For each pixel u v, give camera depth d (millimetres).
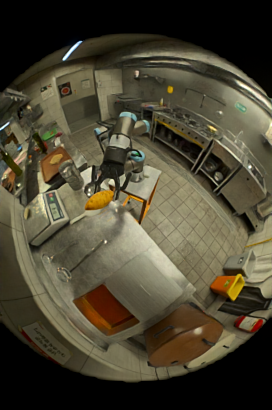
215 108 981
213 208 1550
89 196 581
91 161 1930
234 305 488
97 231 549
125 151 300
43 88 683
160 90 1460
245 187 1022
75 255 489
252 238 1153
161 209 1531
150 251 512
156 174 790
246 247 1182
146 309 375
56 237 522
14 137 2530
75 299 403
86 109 2885
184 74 738
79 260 480
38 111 1131
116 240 532
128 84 1772
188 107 1402
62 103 2025
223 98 675
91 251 479
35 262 386
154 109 1534
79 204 611
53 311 247
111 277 447
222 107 848
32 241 413
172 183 1727
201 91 883
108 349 204
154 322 339
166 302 389
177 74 826
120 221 574
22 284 207
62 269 434
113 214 589
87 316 352
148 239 537
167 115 1479
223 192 1465
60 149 836
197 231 1396
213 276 1098
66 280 403
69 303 365
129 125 277
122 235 544
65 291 395
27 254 374
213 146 1204
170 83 1141
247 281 610
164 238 1363
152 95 1720
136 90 1775
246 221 1442
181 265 1209
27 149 736
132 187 736
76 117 2928
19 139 816
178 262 1227
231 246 1266
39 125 1527
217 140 1068
